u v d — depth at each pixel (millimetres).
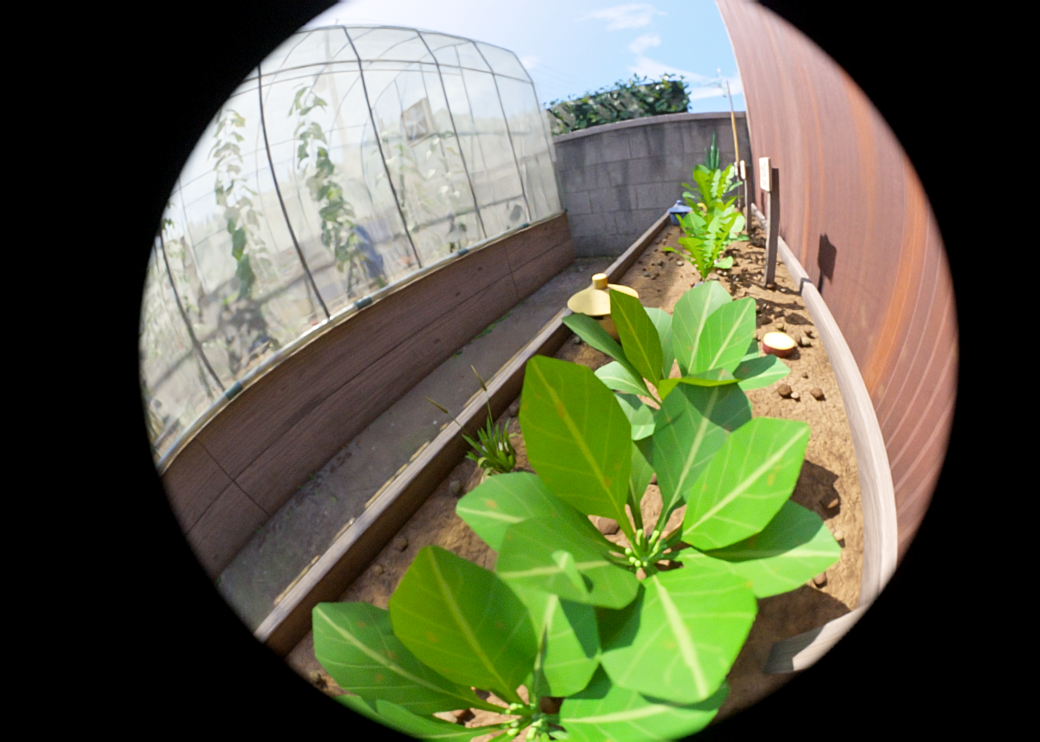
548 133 2343
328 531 698
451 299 1470
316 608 93
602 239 2436
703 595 101
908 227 154
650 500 267
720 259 804
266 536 659
